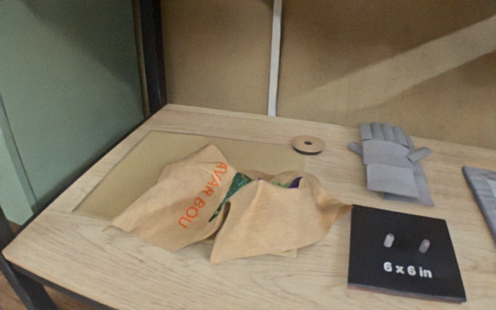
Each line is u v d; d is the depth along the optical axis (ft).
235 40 2.473
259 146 2.084
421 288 1.054
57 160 1.957
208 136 2.195
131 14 2.492
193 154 1.846
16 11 1.427
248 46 2.469
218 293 1.125
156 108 2.642
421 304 1.039
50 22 1.686
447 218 1.453
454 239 1.321
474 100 2.135
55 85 1.838
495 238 1.272
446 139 2.354
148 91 2.582
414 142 2.168
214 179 1.526
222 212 1.166
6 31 1.397
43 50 1.683
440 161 1.939
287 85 2.540
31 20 1.543
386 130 2.135
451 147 2.111
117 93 2.521
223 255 1.264
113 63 2.394
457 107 2.206
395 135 2.086
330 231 1.411
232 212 1.153
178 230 1.403
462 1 1.837
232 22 2.406
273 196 1.296
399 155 1.824
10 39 1.434
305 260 1.265
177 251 1.302
